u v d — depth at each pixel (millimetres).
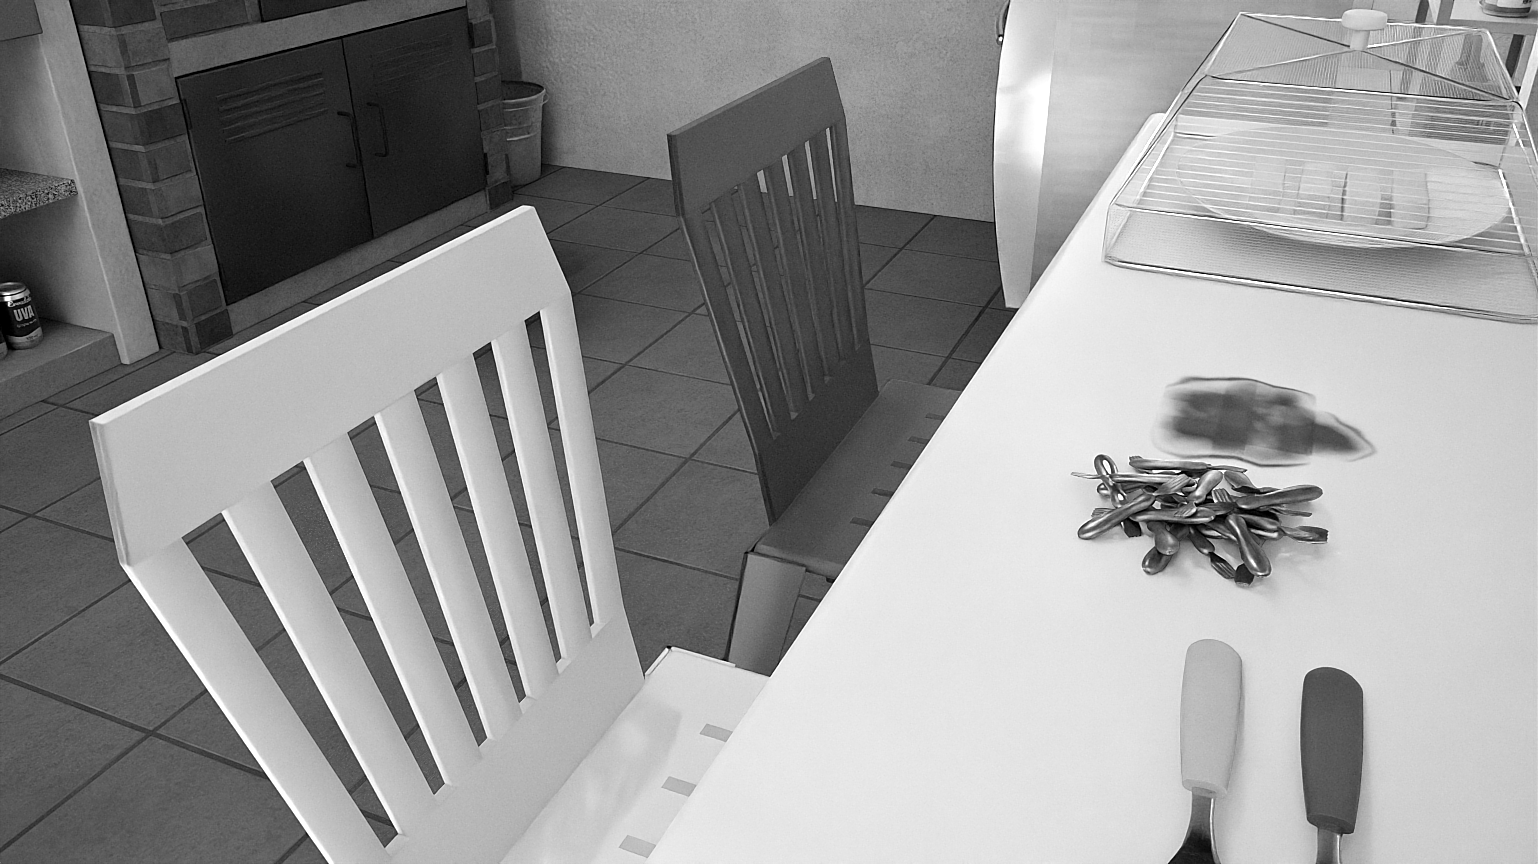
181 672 1636
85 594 1793
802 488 1224
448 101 3123
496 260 799
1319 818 405
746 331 1130
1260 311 823
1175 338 783
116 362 2490
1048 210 2341
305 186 2726
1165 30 2142
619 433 2236
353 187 2866
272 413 636
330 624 672
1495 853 407
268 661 1656
